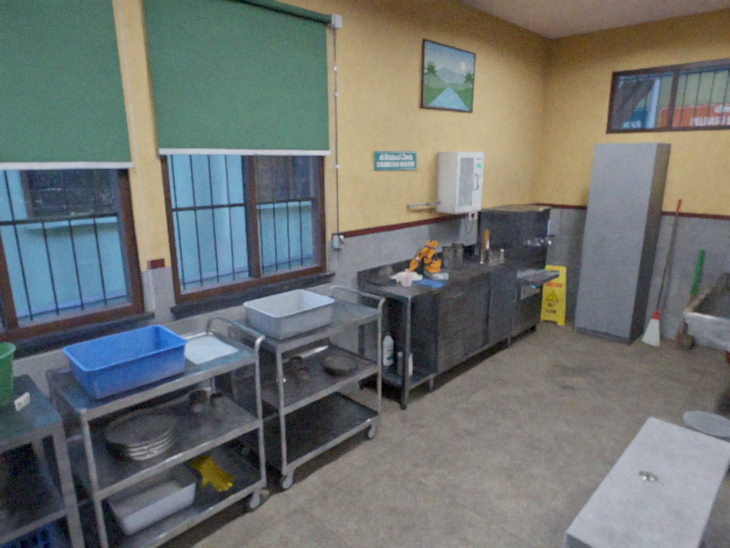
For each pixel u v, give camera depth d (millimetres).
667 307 4711
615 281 4535
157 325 2301
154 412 2313
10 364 1802
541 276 4553
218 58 2460
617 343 4637
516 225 4313
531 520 2375
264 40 2633
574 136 5047
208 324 2576
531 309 4745
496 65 4381
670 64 4353
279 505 2481
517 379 3887
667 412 3380
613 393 3654
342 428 2915
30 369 2100
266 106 2706
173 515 2207
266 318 2499
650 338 4570
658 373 3991
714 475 2020
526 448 2964
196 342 2450
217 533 2296
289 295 2861
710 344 4511
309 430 2894
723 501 2504
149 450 2063
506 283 4211
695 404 3489
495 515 2409
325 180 3161
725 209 4256
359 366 2977
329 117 3077
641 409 3421
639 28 4472
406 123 3623
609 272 4558
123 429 2168
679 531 1718
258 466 2795
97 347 2122
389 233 3689
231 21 2479
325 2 2904
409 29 3474
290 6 2665
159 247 2426
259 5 2578
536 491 2582
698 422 2946
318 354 3160
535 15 4210
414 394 3644
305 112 2906
